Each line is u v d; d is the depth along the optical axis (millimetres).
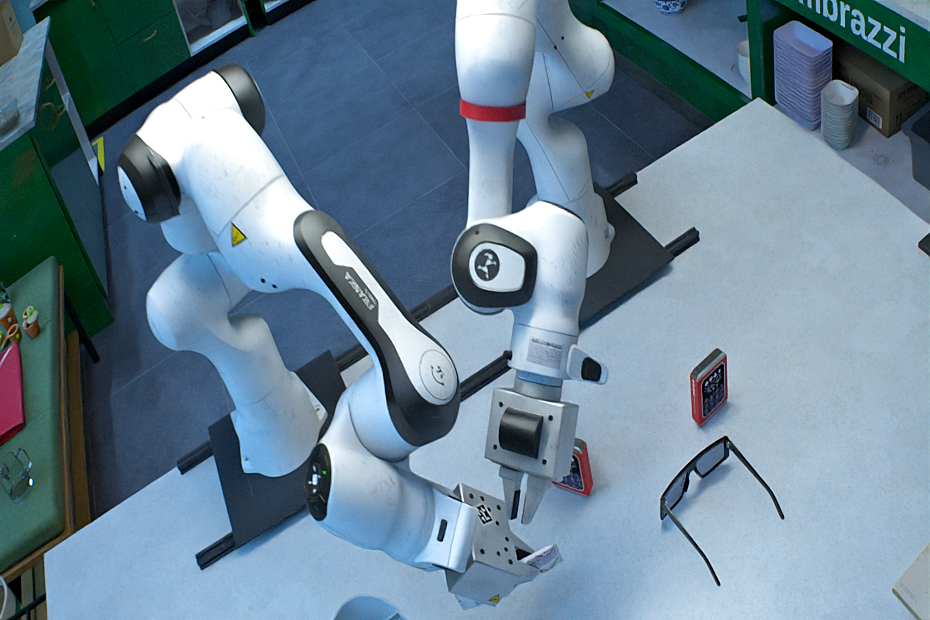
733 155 1798
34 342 2624
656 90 3407
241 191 916
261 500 1452
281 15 5125
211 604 1358
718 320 1494
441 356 923
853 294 1443
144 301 3427
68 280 3206
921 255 1455
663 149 3172
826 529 1160
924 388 1263
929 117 2298
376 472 918
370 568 1336
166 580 1414
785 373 1373
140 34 4684
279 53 4759
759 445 1295
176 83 4959
